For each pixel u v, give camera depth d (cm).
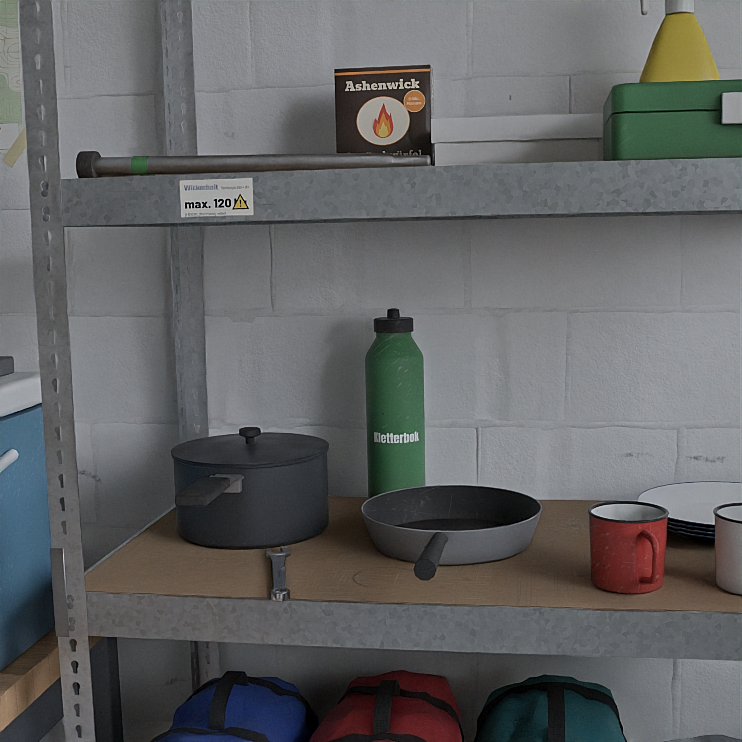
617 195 100.3
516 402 151.6
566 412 150.6
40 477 133.0
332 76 149.8
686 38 128.9
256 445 135.2
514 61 145.5
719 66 141.5
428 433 154.2
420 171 102.9
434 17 146.3
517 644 107.6
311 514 132.2
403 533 120.9
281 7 149.4
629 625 105.5
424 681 145.1
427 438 154.3
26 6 106.7
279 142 152.0
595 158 125.0
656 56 129.7
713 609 105.0
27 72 107.6
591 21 143.2
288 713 140.6
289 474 129.2
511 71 145.8
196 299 154.6
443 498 140.0
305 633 111.0
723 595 109.0
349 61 149.1
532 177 101.4
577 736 130.0
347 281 153.4
